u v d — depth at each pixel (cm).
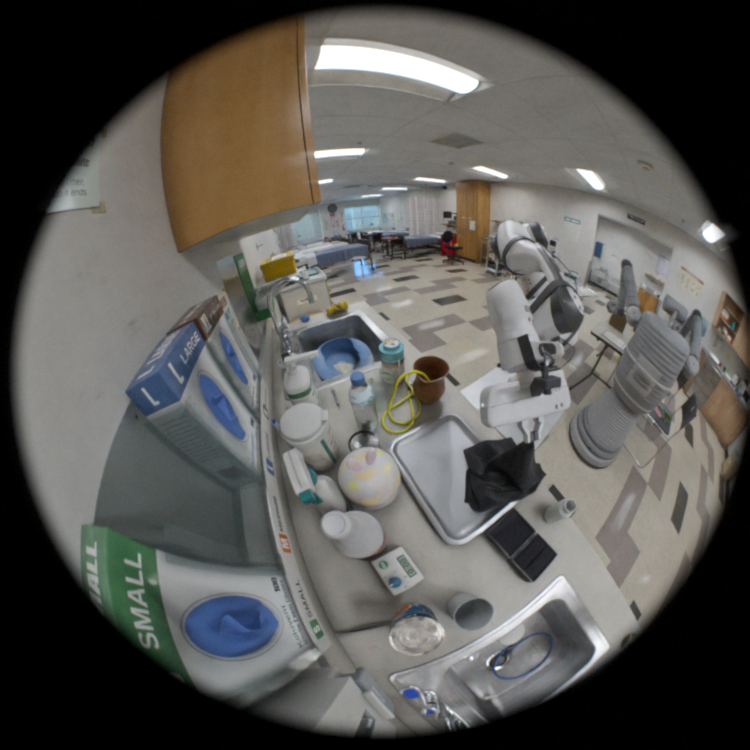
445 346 239.7
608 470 94.0
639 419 112.0
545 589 18.8
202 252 38.0
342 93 58.9
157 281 19.7
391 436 58.3
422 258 617.6
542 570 22.1
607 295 402.7
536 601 17.3
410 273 481.3
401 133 148.9
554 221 302.8
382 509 42.8
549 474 111.8
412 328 276.3
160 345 17.9
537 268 39.7
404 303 341.0
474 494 40.4
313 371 112.4
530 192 311.3
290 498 45.4
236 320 60.0
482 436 54.5
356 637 18.4
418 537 36.8
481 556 30.6
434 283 412.7
